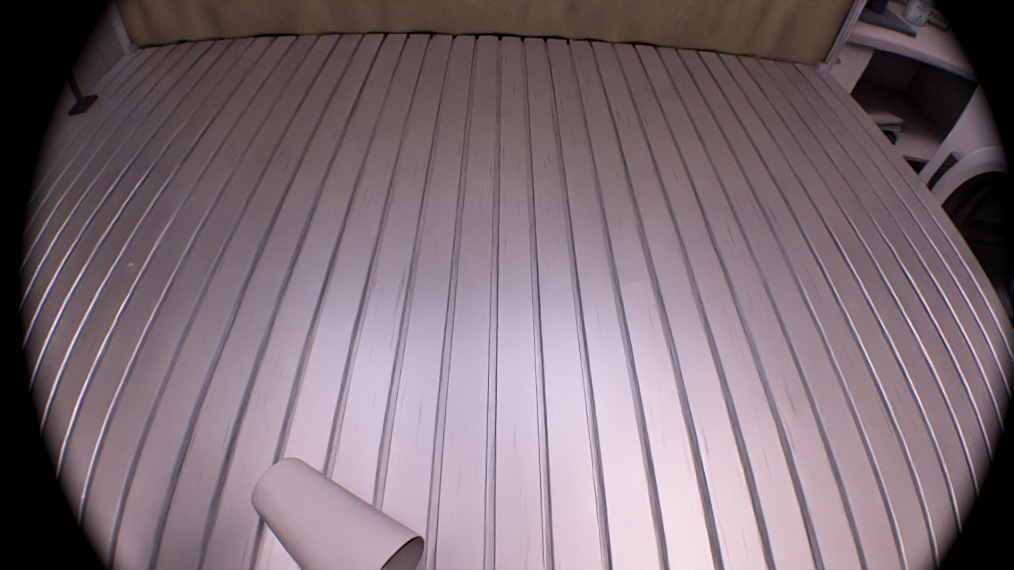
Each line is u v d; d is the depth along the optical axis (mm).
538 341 550
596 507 427
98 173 684
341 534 330
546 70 944
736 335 558
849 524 430
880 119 1398
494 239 650
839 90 1015
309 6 956
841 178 784
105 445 419
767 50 1064
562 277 599
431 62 940
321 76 888
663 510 427
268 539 387
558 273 603
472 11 996
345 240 617
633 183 728
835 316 586
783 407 500
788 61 1169
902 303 608
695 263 629
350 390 485
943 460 461
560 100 871
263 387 479
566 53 1000
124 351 489
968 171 863
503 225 652
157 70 906
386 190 684
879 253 669
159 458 420
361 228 632
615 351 534
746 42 1050
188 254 595
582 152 771
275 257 591
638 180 733
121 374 471
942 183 946
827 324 577
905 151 1465
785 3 967
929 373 536
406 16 1002
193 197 655
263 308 541
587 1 982
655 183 732
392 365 506
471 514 417
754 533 415
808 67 1078
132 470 413
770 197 731
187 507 395
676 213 690
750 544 409
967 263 674
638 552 403
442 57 956
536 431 470
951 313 608
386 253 607
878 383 526
